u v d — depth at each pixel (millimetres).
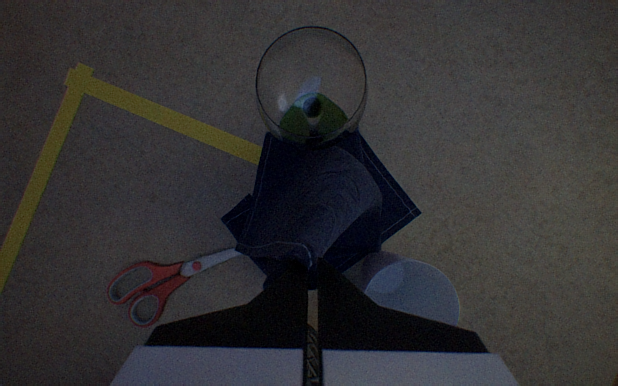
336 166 251
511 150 346
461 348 67
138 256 373
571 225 342
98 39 376
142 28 373
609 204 340
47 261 380
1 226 384
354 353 63
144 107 372
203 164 368
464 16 349
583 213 342
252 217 350
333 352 64
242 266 365
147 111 372
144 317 373
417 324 74
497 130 347
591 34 341
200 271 361
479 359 61
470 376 58
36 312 381
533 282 345
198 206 369
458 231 350
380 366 60
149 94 372
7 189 384
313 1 360
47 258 380
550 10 343
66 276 379
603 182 340
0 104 384
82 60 377
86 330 377
